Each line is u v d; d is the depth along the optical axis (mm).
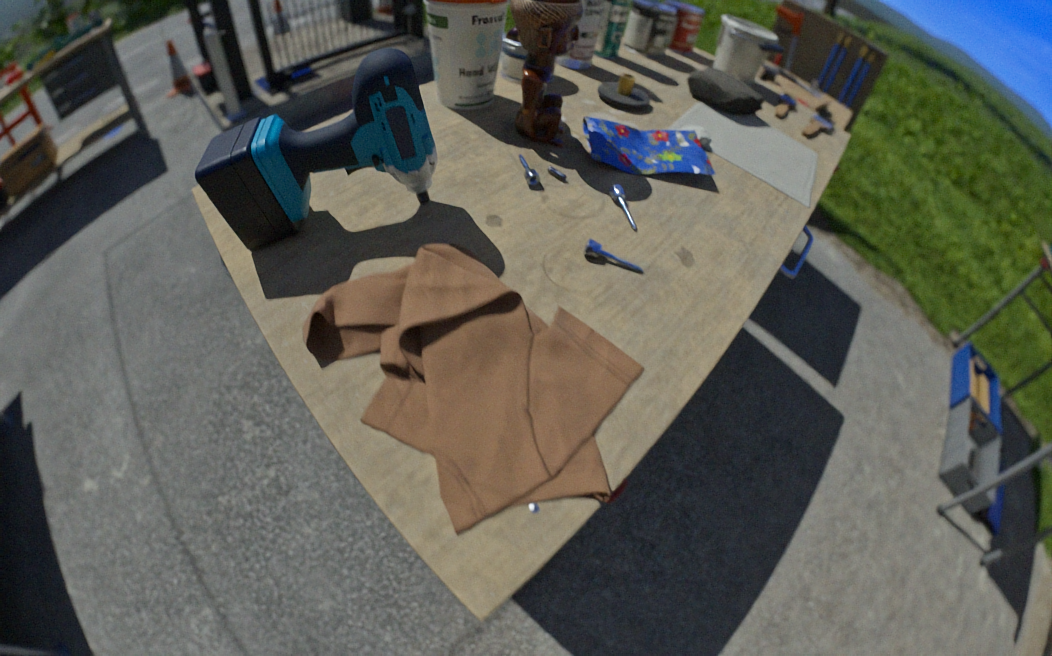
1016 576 678
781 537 950
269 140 303
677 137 533
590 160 506
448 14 438
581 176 483
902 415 1189
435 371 305
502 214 431
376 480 268
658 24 726
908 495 996
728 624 816
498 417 296
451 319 322
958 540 860
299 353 320
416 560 899
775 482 1050
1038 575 625
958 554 826
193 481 929
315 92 1953
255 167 305
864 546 909
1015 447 1068
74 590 631
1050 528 482
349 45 2160
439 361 309
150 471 917
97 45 1309
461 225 417
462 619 824
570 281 384
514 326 329
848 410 1199
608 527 976
